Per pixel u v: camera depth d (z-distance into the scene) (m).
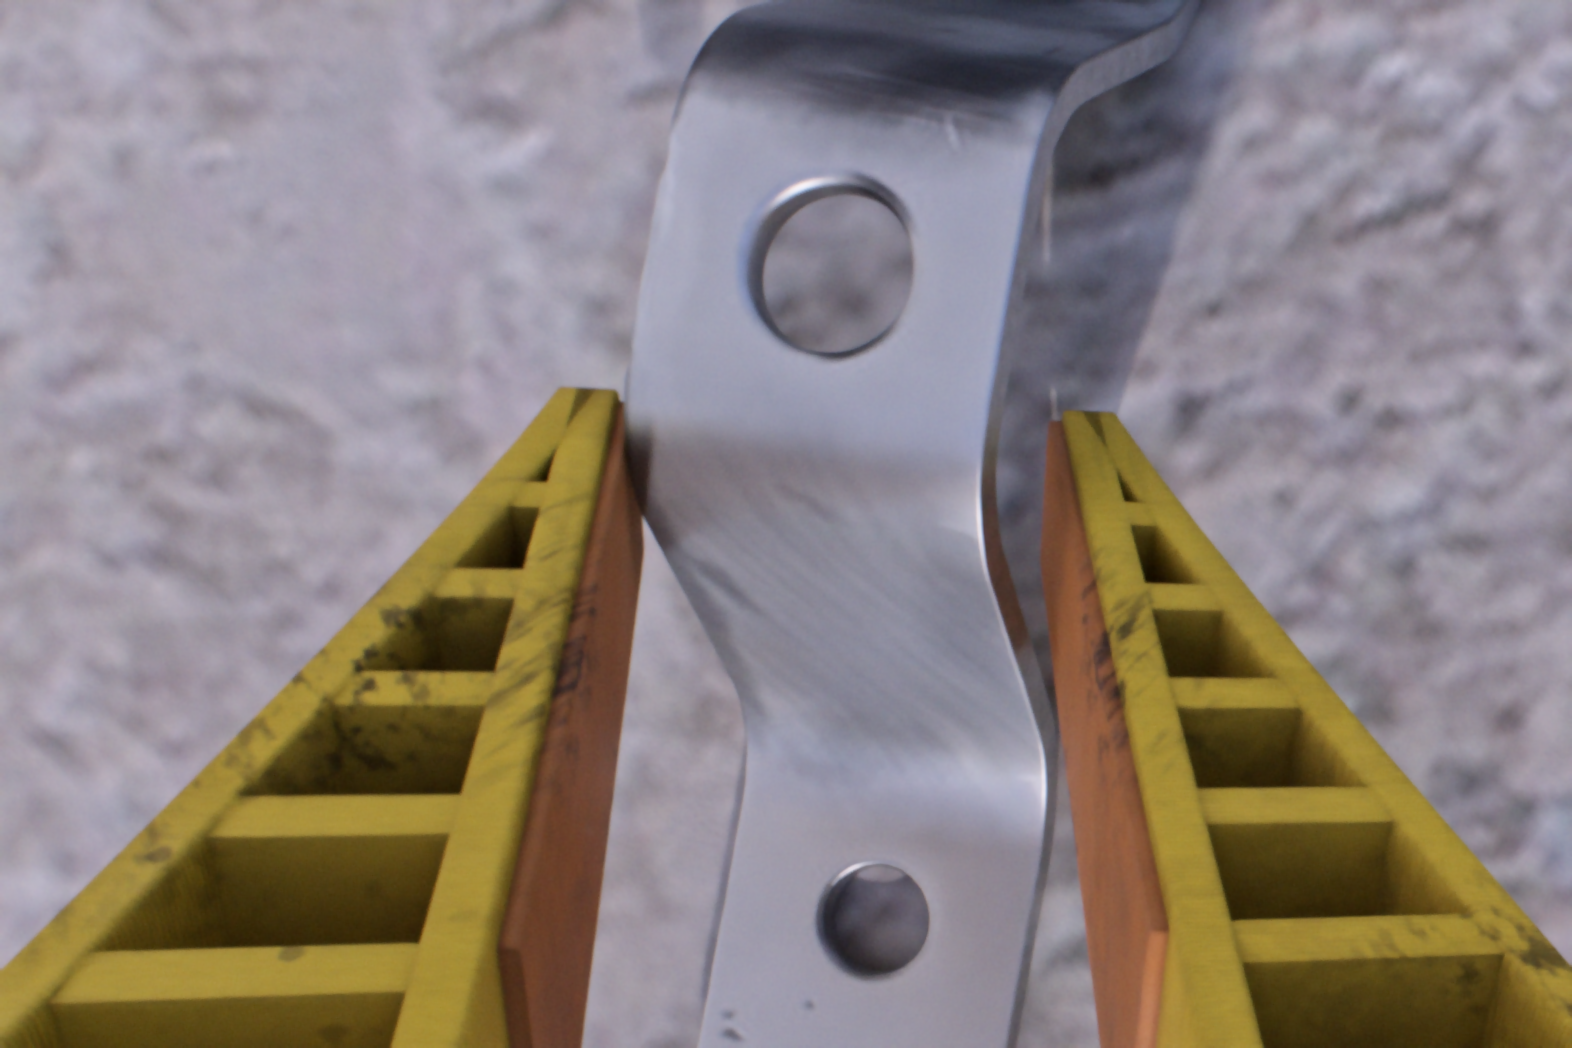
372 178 0.173
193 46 0.175
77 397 0.174
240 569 0.173
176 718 0.172
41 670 0.173
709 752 0.169
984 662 0.150
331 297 0.173
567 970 0.110
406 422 0.172
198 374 0.174
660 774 0.169
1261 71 0.168
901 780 0.164
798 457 0.137
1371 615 0.166
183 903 0.095
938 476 0.136
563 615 0.118
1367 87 0.168
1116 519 0.140
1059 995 0.166
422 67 0.173
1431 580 0.166
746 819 0.165
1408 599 0.166
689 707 0.169
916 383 0.135
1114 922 0.116
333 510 0.172
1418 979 0.104
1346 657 0.166
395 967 0.091
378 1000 0.090
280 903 0.099
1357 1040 0.106
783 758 0.164
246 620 0.172
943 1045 0.164
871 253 0.170
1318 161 0.168
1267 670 0.126
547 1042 0.103
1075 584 0.136
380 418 0.172
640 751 0.170
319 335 0.173
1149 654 0.125
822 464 0.137
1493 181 0.167
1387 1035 0.106
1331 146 0.168
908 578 0.142
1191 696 0.122
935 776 0.163
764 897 0.165
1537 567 0.165
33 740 0.173
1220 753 0.123
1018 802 0.163
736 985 0.165
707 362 0.136
